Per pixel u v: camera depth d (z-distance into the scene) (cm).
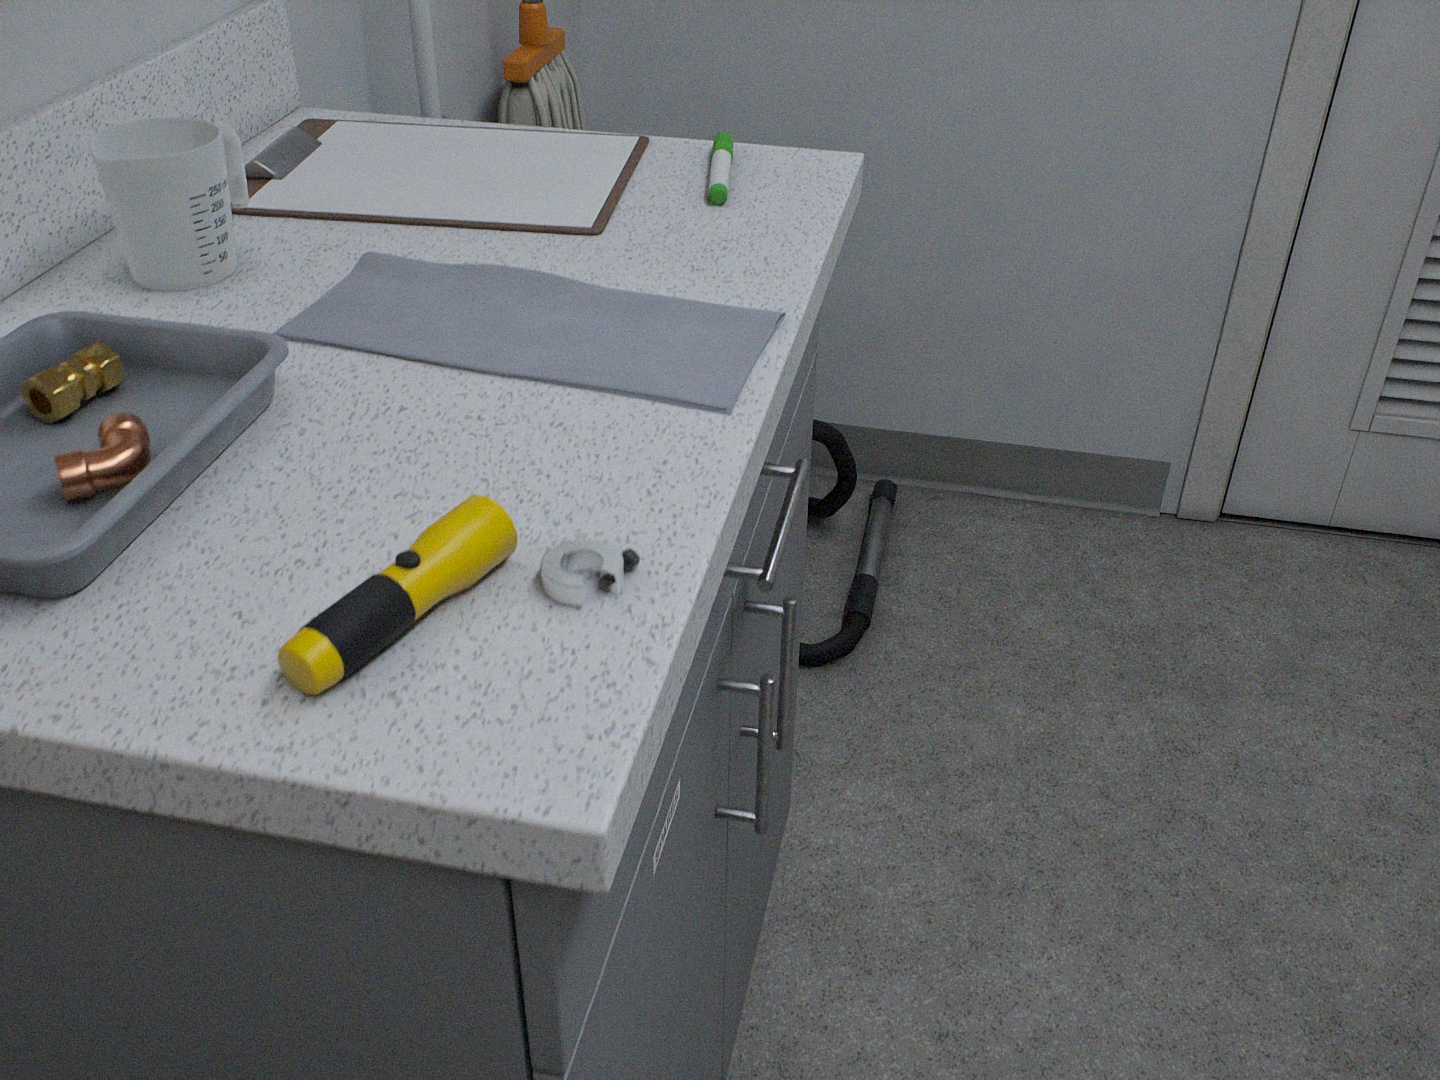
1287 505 231.7
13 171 91.4
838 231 106.4
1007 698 196.6
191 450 71.9
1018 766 185.2
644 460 75.9
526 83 171.2
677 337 88.0
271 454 76.0
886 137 210.9
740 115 213.9
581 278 96.1
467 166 113.5
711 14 206.1
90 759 57.3
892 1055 148.1
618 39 211.3
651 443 77.4
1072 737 190.0
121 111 101.7
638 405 81.0
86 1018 71.3
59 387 76.6
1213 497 231.9
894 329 228.8
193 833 60.3
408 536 69.5
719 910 112.5
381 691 59.7
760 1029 150.6
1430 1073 147.0
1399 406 219.1
